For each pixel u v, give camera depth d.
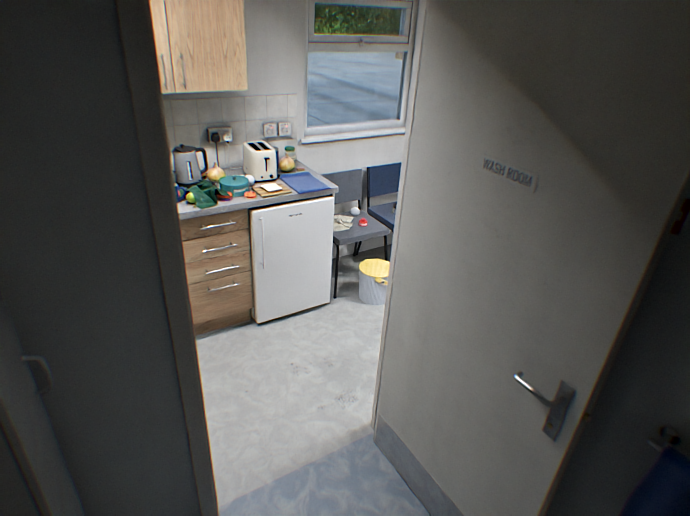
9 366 0.983
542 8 1.074
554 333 1.243
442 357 1.688
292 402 2.518
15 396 0.968
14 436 0.904
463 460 1.716
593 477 1.430
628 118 0.966
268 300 2.986
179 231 1.286
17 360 1.081
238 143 3.024
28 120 0.995
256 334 3.000
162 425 1.570
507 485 1.537
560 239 1.165
